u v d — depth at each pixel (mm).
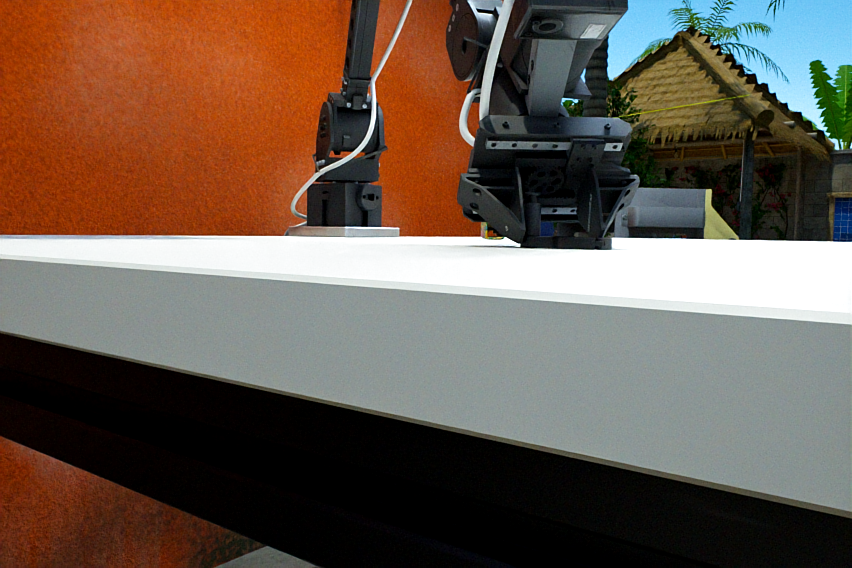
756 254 441
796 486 112
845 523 117
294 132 2025
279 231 2005
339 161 1070
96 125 1596
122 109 1639
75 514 1611
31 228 1504
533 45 536
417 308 156
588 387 133
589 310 132
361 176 1128
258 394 205
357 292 166
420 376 156
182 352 209
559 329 136
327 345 173
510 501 156
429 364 155
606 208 554
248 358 191
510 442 145
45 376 281
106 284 232
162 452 236
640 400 127
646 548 139
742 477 117
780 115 11113
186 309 206
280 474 214
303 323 178
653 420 126
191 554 1848
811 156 12114
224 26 1832
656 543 137
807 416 111
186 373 210
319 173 1096
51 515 1571
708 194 2553
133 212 1674
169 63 1722
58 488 1579
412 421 160
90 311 239
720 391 119
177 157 1752
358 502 193
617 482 141
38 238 630
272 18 1945
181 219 1770
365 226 1149
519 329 141
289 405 197
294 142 2027
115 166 1635
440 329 152
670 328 123
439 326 152
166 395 232
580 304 133
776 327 113
